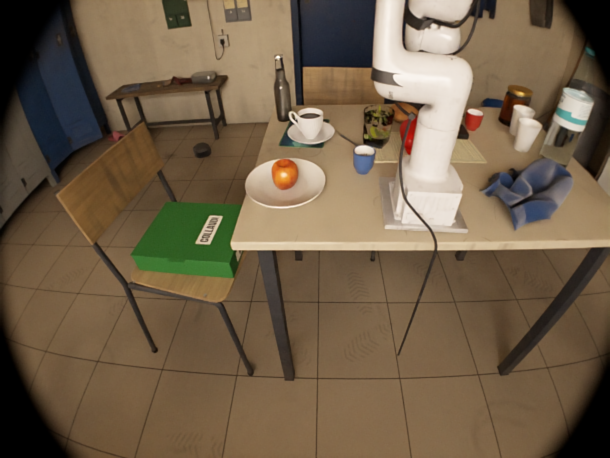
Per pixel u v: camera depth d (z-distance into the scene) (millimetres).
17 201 1790
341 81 1371
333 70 1350
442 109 475
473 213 618
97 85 2597
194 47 2406
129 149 909
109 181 833
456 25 527
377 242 566
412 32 578
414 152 556
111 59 2448
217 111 2776
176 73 2547
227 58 2467
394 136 881
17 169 1777
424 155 536
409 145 757
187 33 2332
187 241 917
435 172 548
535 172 644
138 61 2470
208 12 2232
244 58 2466
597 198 646
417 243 563
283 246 579
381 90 497
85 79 2439
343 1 2308
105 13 2191
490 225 589
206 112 2783
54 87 2041
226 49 2419
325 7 2343
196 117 2817
